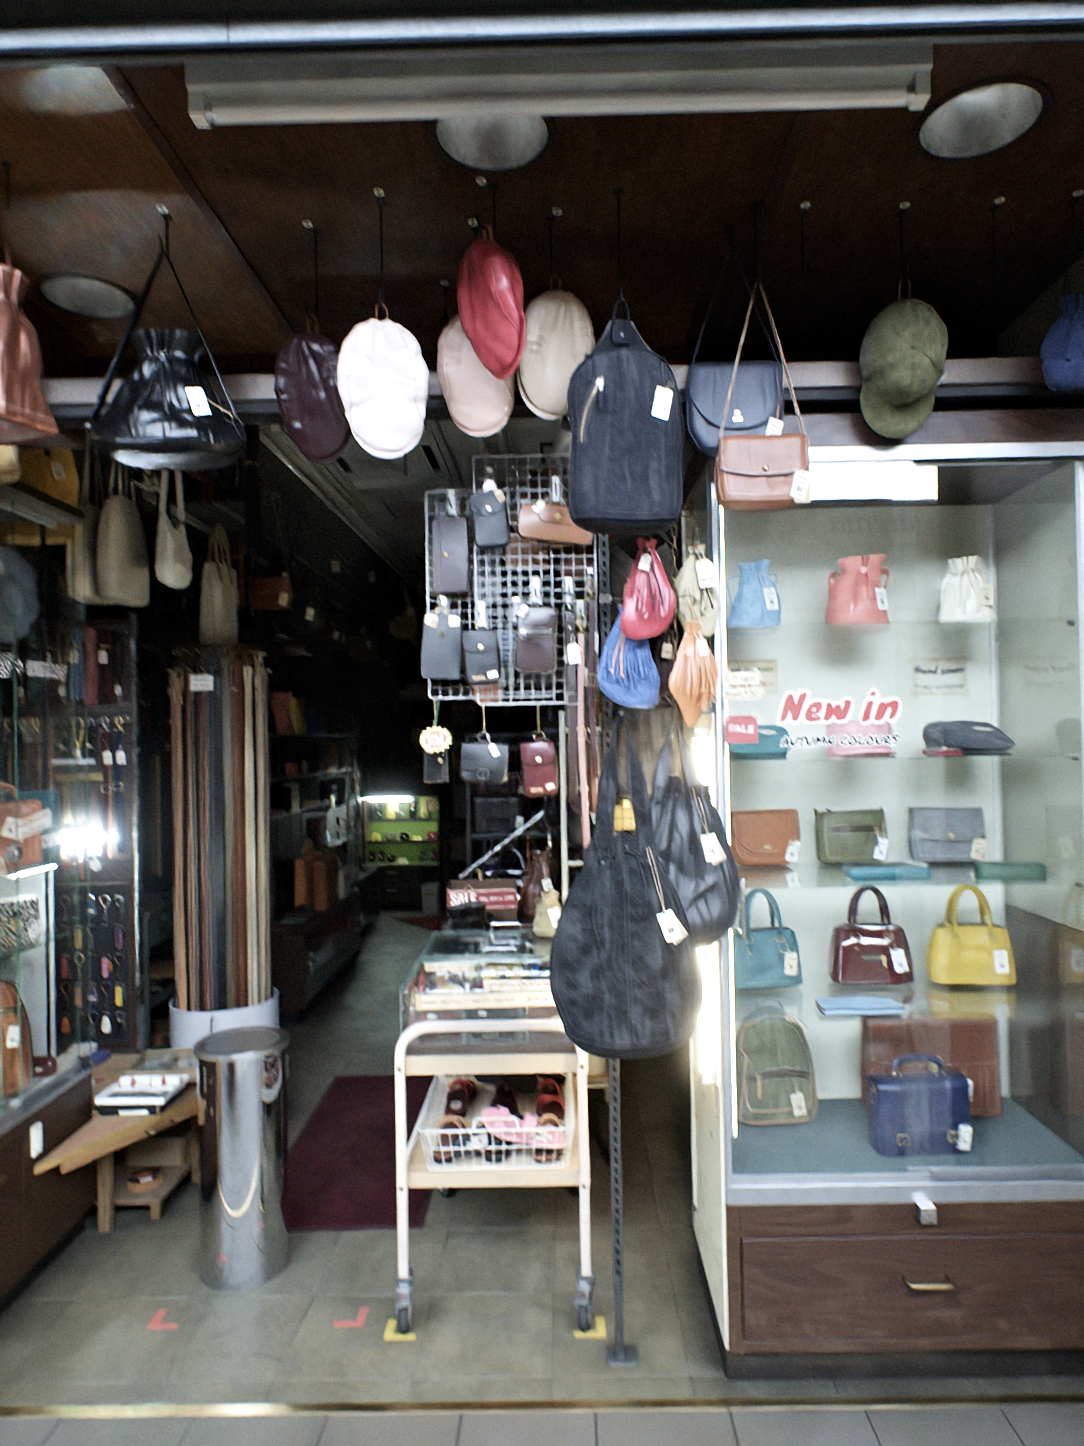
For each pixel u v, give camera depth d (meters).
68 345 2.515
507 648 2.368
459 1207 2.994
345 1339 2.345
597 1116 3.690
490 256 1.810
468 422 2.065
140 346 1.923
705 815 2.031
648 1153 3.355
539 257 2.181
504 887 3.756
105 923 3.501
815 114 1.695
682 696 2.001
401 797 8.255
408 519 5.664
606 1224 2.873
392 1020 5.004
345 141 1.746
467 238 2.092
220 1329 2.394
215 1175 2.569
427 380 1.912
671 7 1.353
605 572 2.272
